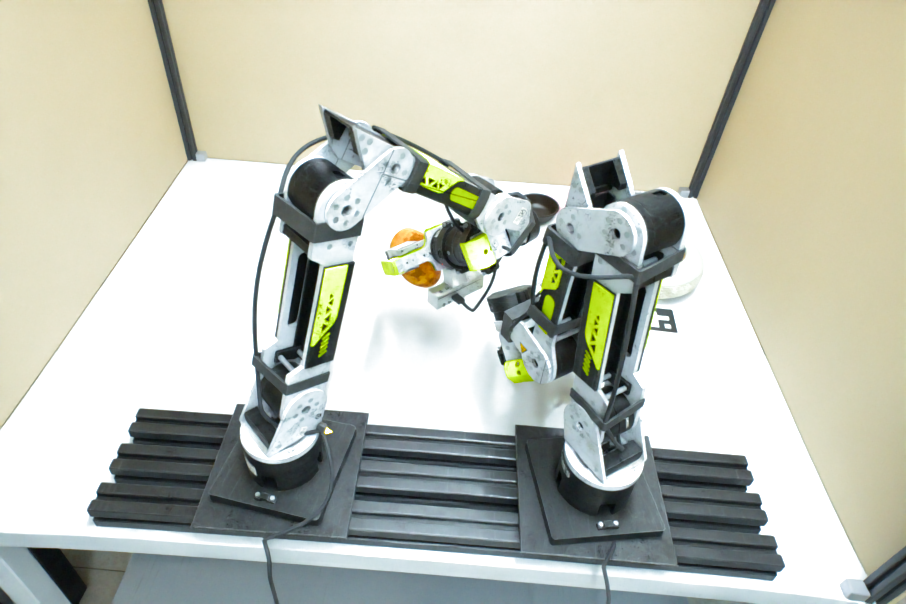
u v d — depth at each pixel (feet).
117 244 3.891
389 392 3.262
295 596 4.209
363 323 3.623
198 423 2.935
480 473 2.790
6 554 2.919
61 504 2.738
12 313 3.009
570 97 4.365
